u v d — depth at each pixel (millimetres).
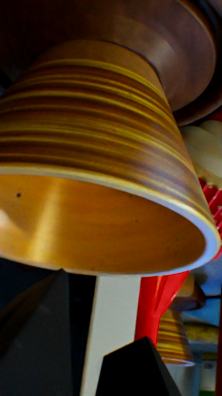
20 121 122
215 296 633
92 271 194
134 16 151
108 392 84
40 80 137
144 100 140
